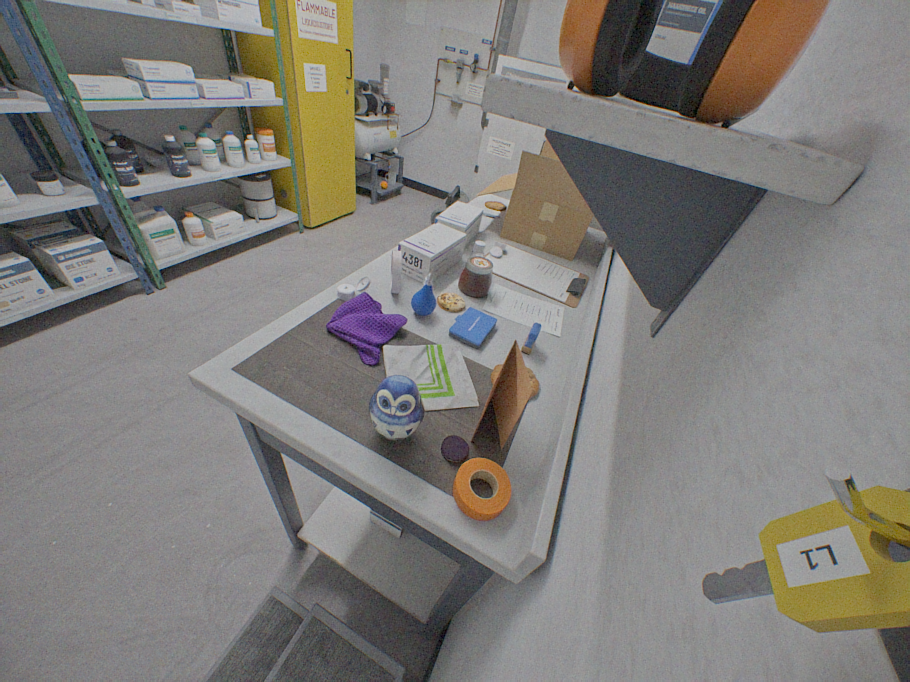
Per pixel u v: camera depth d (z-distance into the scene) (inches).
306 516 48.06
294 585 42.04
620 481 11.88
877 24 9.06
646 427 11.79
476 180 123.77
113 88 58.05
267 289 85.00
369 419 21.08
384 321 26.90
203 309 75.66
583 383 23.17
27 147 62.86
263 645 30.71
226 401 20.87
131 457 49.85
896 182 6.21
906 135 6.47
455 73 127.23
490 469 18.89
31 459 47.36
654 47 17.99
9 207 54.33
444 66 127.54
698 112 8.76
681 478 8.53
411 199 150.81
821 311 6.57
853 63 9.35
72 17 61.87
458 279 36.02
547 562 15.55
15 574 38.40
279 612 32.57
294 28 79.44
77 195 60.81
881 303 5.45
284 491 33.78
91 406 54.55
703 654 5.74
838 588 3.24
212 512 46.40
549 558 15.52
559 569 13.75
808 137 9.91
